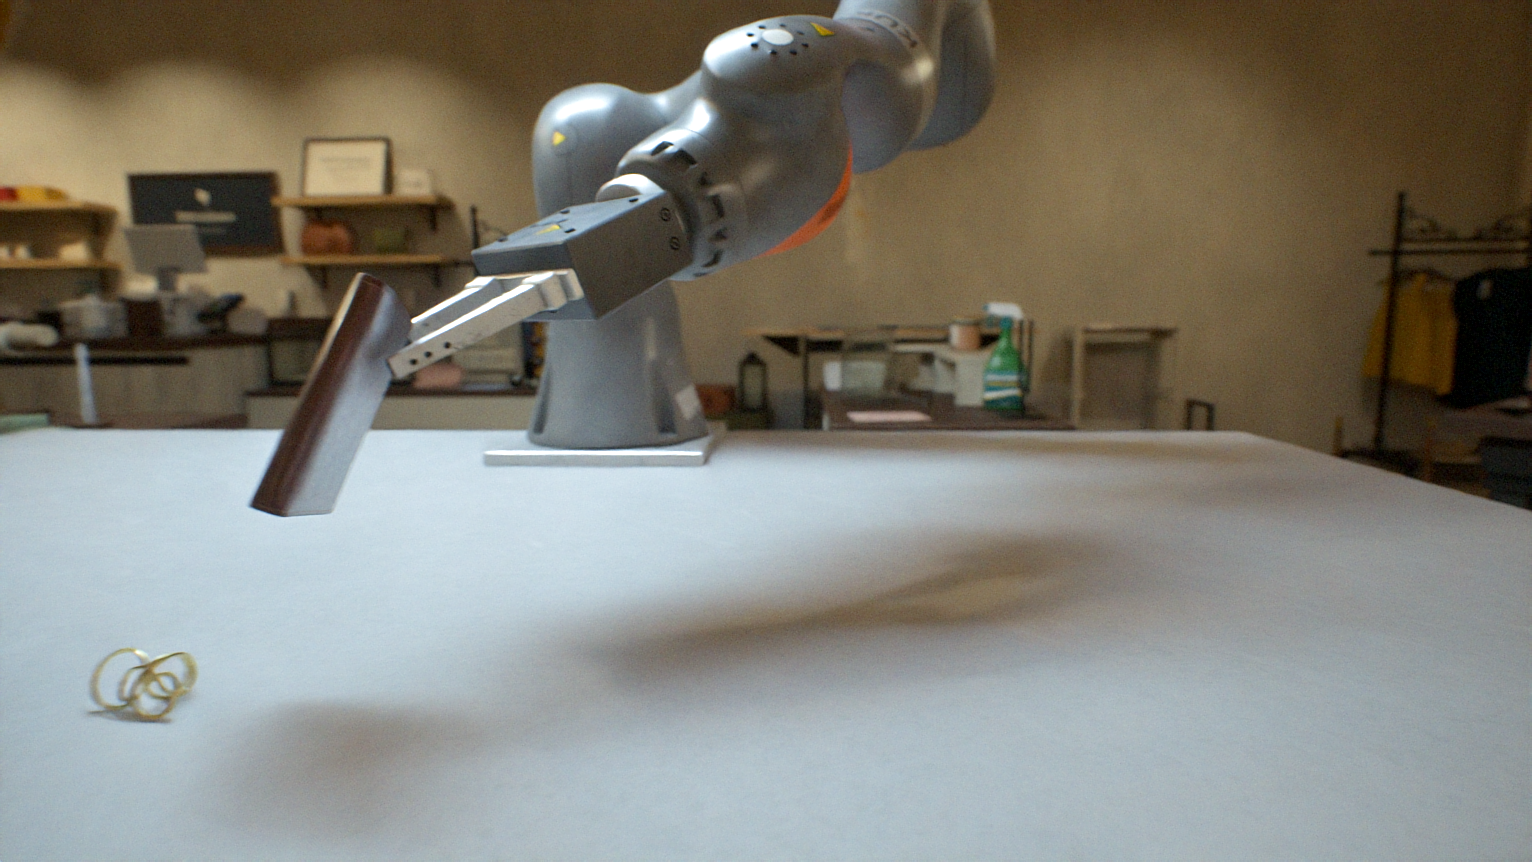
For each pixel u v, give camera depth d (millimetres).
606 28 4722
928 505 710
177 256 3054
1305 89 4581
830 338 4901
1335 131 4603
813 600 478
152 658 404
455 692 365
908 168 4745
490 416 2917
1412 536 602
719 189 496
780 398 4966
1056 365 4857
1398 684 365
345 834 265
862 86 624
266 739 326
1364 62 4546
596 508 709
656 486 797
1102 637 420
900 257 4816
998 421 1747
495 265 463
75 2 4851
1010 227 4762
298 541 612
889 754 311
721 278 4885
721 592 493
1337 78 4565
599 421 915
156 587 510
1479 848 254
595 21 4719
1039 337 4840
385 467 908
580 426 917
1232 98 4606
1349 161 4621
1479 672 377
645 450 910
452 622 448
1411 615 447
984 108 855
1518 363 4183
